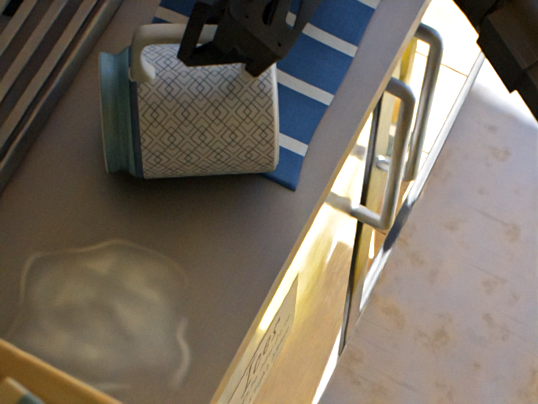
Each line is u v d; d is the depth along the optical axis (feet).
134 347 3.117
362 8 3.476
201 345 3.131
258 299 3.181
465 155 4.094
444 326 3.894
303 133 3.338
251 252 3.222
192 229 3.231
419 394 3.817
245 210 3.259
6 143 3.204
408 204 6.070
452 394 3.824
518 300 3.940
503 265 3.975
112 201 3.242
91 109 3.324
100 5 3.413
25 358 0.906
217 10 2.724
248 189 3.279
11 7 3.390
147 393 3.081
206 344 3.133
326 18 3.459
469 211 4.029
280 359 4.480
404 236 3.985
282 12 2.655
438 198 4.036
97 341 3.113
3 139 3.198
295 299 4.268
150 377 3.095
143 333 3.127
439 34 3.984
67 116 3.312
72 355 3.100
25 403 0.856
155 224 3.229
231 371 3.191
